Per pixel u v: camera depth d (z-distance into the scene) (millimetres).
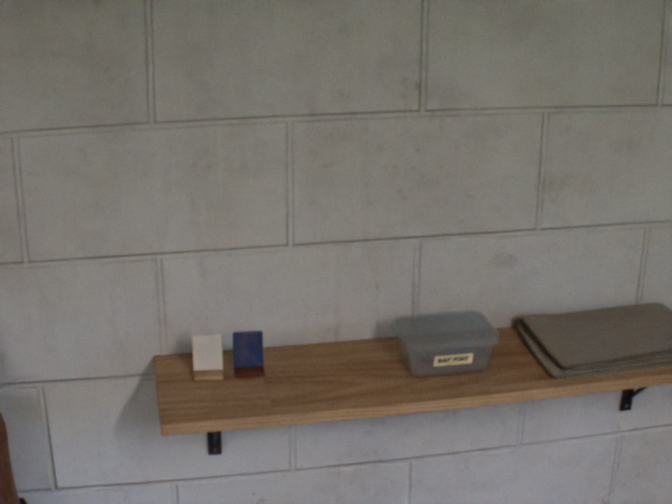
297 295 1669
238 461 1755
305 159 1593
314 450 1776
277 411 1494
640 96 1664
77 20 1454
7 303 1580
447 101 1604
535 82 1621
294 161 1591
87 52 1473
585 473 1910
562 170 1683
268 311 1669
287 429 1751
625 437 1900
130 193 1559
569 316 1728
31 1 1431
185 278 1623
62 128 1504
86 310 1609
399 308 1712
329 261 1659
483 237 1697
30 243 1554
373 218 1648
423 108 1601
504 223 1696
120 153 1534
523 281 1740
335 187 1618
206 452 1737
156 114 1525
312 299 1677
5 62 1453
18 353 1612
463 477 1857
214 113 1541
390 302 1705
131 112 1516
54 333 1612
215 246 1614
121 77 1495
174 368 1613
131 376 1663
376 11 1534
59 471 1698
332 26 1530
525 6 1574
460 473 1852
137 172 1550
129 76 1497
